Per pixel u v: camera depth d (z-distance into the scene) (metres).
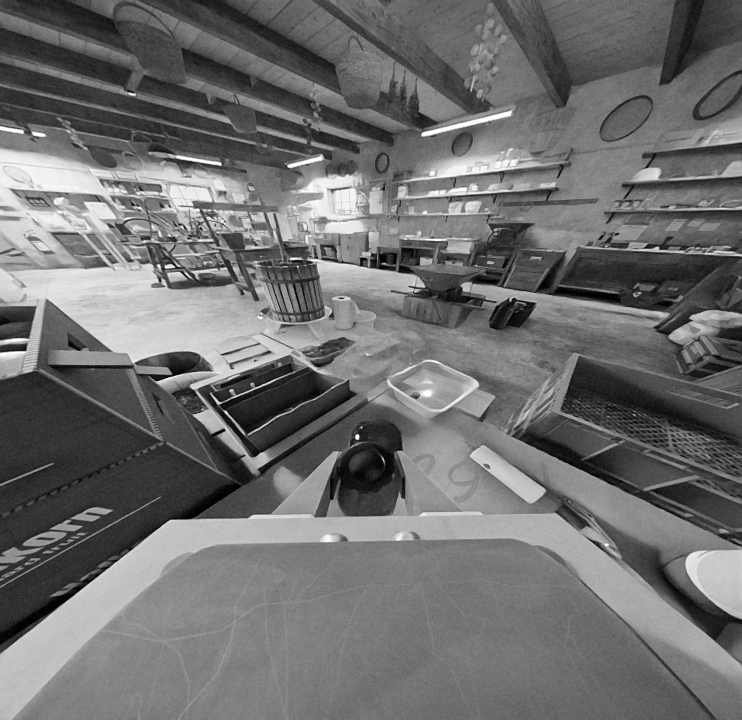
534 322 2.330
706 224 2.446
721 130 2.116
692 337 1.818
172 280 3.783
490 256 3.866
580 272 3.329
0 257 4.021
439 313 2.042
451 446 0.452
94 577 0.300
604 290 2.949
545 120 2.615
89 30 1.719
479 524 0.056
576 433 0.489
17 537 0.209
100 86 2.631
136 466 0.250
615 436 0.431
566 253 3.307
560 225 3.178
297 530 0.054
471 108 2.673
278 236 1.043
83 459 0.216
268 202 6.353
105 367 0.210
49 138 3.734
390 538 0.051
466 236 4.029
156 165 4.646
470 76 2.346
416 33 1.837
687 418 0.626
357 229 5.472
